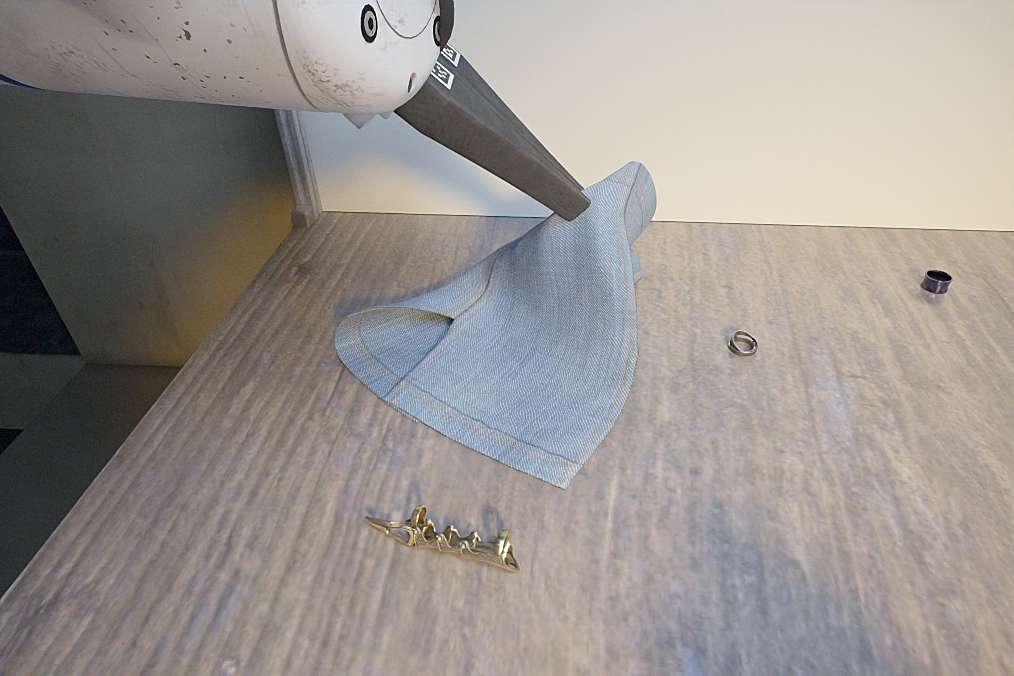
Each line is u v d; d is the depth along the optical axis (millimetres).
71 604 344
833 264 599
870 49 555
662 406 454
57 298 1534
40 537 1236
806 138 606
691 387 469
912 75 564
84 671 316
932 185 620
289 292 581
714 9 549
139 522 385
